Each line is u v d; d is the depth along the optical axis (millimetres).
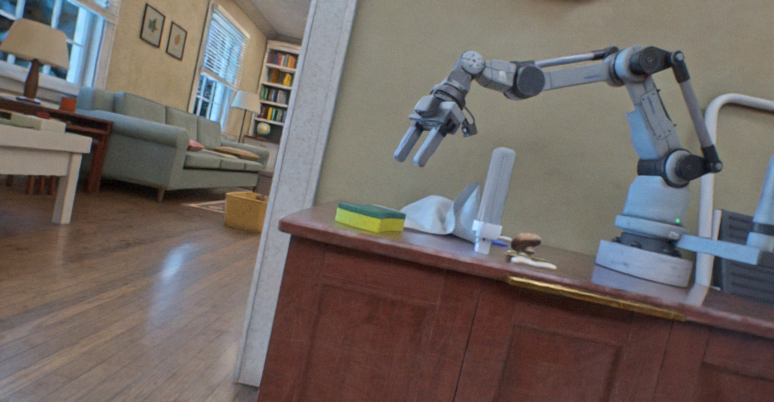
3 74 2409
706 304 476
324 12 870
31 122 1679
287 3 5073
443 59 889
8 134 1486
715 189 895
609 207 900
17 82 2534
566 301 470
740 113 887
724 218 821
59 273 1295
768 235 500
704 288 665
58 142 1705
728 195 896
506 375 482
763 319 456
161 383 846
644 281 575
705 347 471
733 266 792
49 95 2773
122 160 2866
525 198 901
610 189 898
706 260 788
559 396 476
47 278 1238
